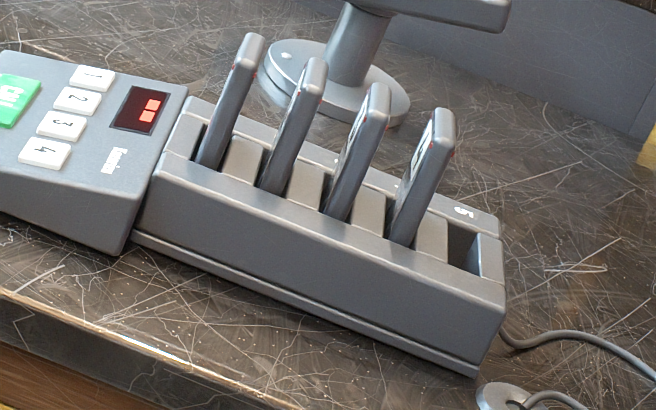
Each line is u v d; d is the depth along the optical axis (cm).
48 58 96.7
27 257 79.2
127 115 89.7
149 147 86.1
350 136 86.9
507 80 132.4
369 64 115.1
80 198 80.6
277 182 85.0
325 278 82.6
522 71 132.0
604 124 132.3
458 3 108.8
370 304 82.7
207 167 85.4
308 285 82.9
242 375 76.2
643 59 130.0
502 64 132.1
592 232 109.0
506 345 88.9
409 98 120.9
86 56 105.9
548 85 132.0
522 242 103.1
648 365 92.9
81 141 85.5
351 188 84.4
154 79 106.4
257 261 82.9
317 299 83.1
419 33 132.3
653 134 132.0
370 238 83.8
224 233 82.7
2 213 82.4
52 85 92.5
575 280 100.5
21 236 80.9
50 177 80.7
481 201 107.0
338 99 112.0
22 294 75.9
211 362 76.3
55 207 81.0
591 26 129.8
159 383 75.8
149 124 89.0
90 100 90.3
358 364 81.1
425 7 109.3
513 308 93.6
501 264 86.9
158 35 114.3
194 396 75.8
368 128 83.2
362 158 83.7
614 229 110.9
